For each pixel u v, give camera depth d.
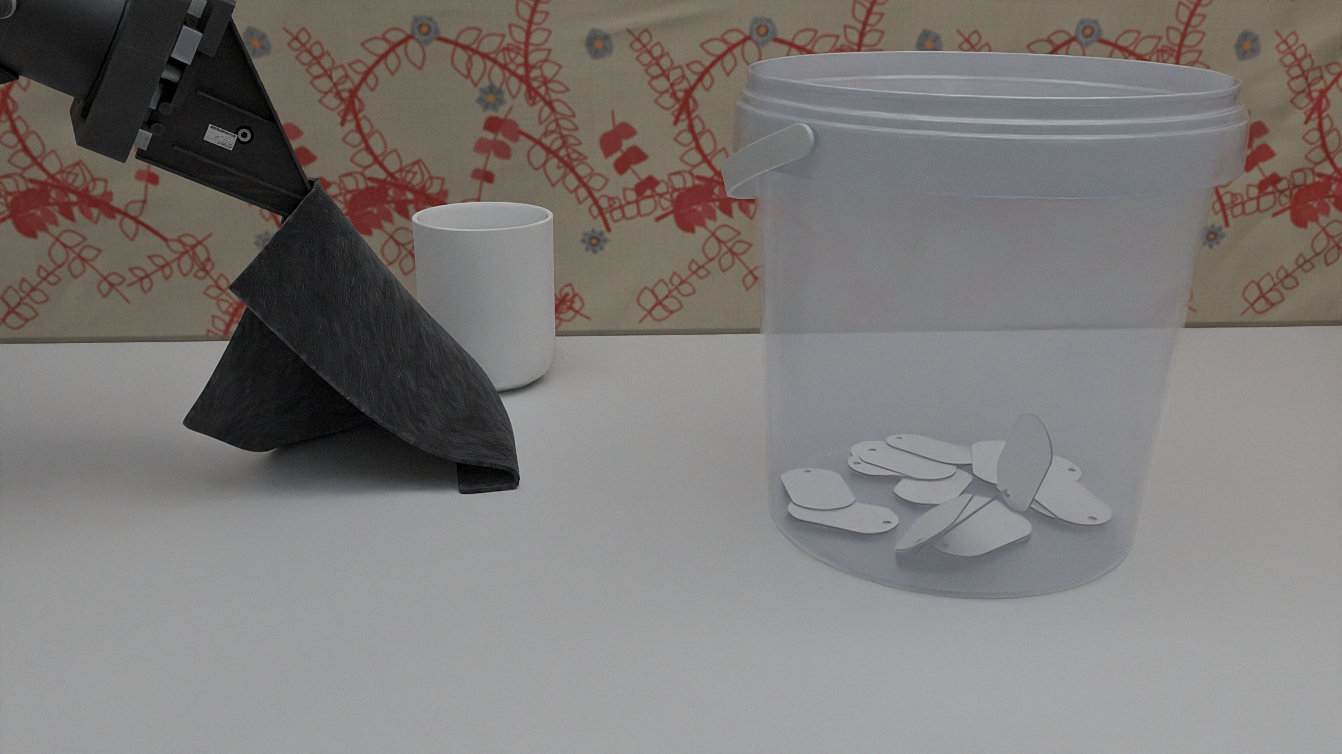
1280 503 0.592
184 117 0.539
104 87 0.481
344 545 0.543
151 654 0.459
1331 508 0.587
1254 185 0.836
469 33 0.768
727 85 0.790
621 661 0.457
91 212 0.787
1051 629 0.481
